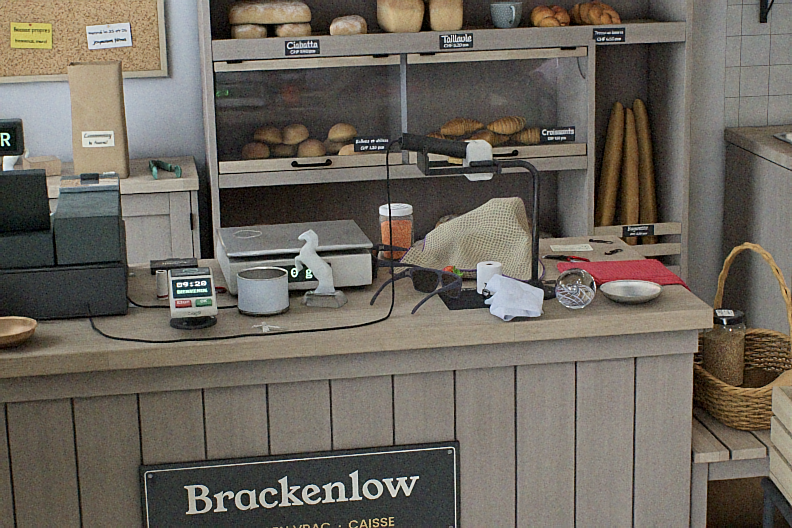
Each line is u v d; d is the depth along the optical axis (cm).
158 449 299.5
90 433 296.7
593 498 316.9
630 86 507.3
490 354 303.8
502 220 345.7
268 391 300.4
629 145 502.7
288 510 305.8
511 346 304.1
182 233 459.2
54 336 296.3
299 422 302.8
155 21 479.6
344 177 463.1
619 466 316.1
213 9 480.1
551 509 315.9
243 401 300.1
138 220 457.0
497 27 479.2
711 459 319.1
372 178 464.6
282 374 297.9
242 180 458.4
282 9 456.0
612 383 311.6
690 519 323.8
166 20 481.3
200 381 295.6
